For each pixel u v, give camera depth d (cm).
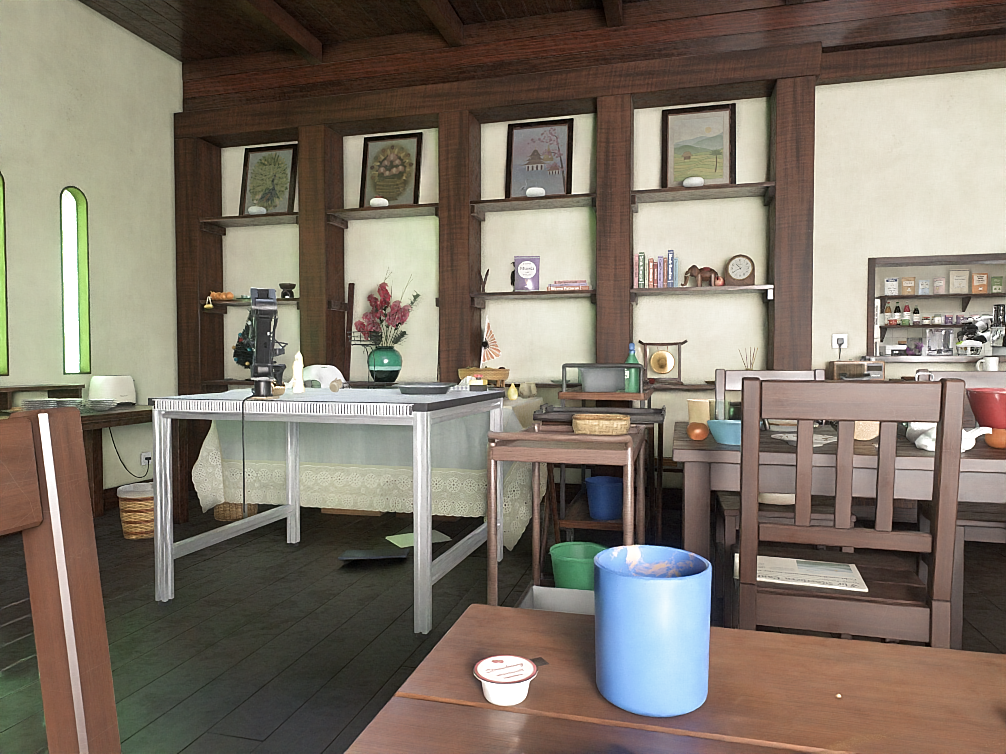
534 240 457.6
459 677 50.7
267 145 507.1
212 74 496.6
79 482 55.0
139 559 330.8
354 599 275.3
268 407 246.5
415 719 44.8
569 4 421.4
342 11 429.6
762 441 196.2
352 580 299.0
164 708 189.3
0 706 190.5
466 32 446.7
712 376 431.0
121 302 450.6
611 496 343.6
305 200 469.6
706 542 182.2
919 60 386.4
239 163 513.7
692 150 424.4
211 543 292.1
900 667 52.3
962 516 226.6
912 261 399.4
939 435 138.2
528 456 189.9
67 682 52.8
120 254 449.5
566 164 443.3
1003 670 51.7
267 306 242.5
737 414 213.4
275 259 508.4
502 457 191.8
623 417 231.1
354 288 492.6
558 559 227.2
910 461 166.4
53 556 52.7
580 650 55.4
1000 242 388.5
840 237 409.7
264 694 197.2
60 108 405.3
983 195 389.9
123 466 453.1
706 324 431.0
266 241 509.8
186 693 197.8
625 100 412.4
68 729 52.9
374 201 458.4
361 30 454.4
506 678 46.4
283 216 477.4
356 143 488.7
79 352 427.5
